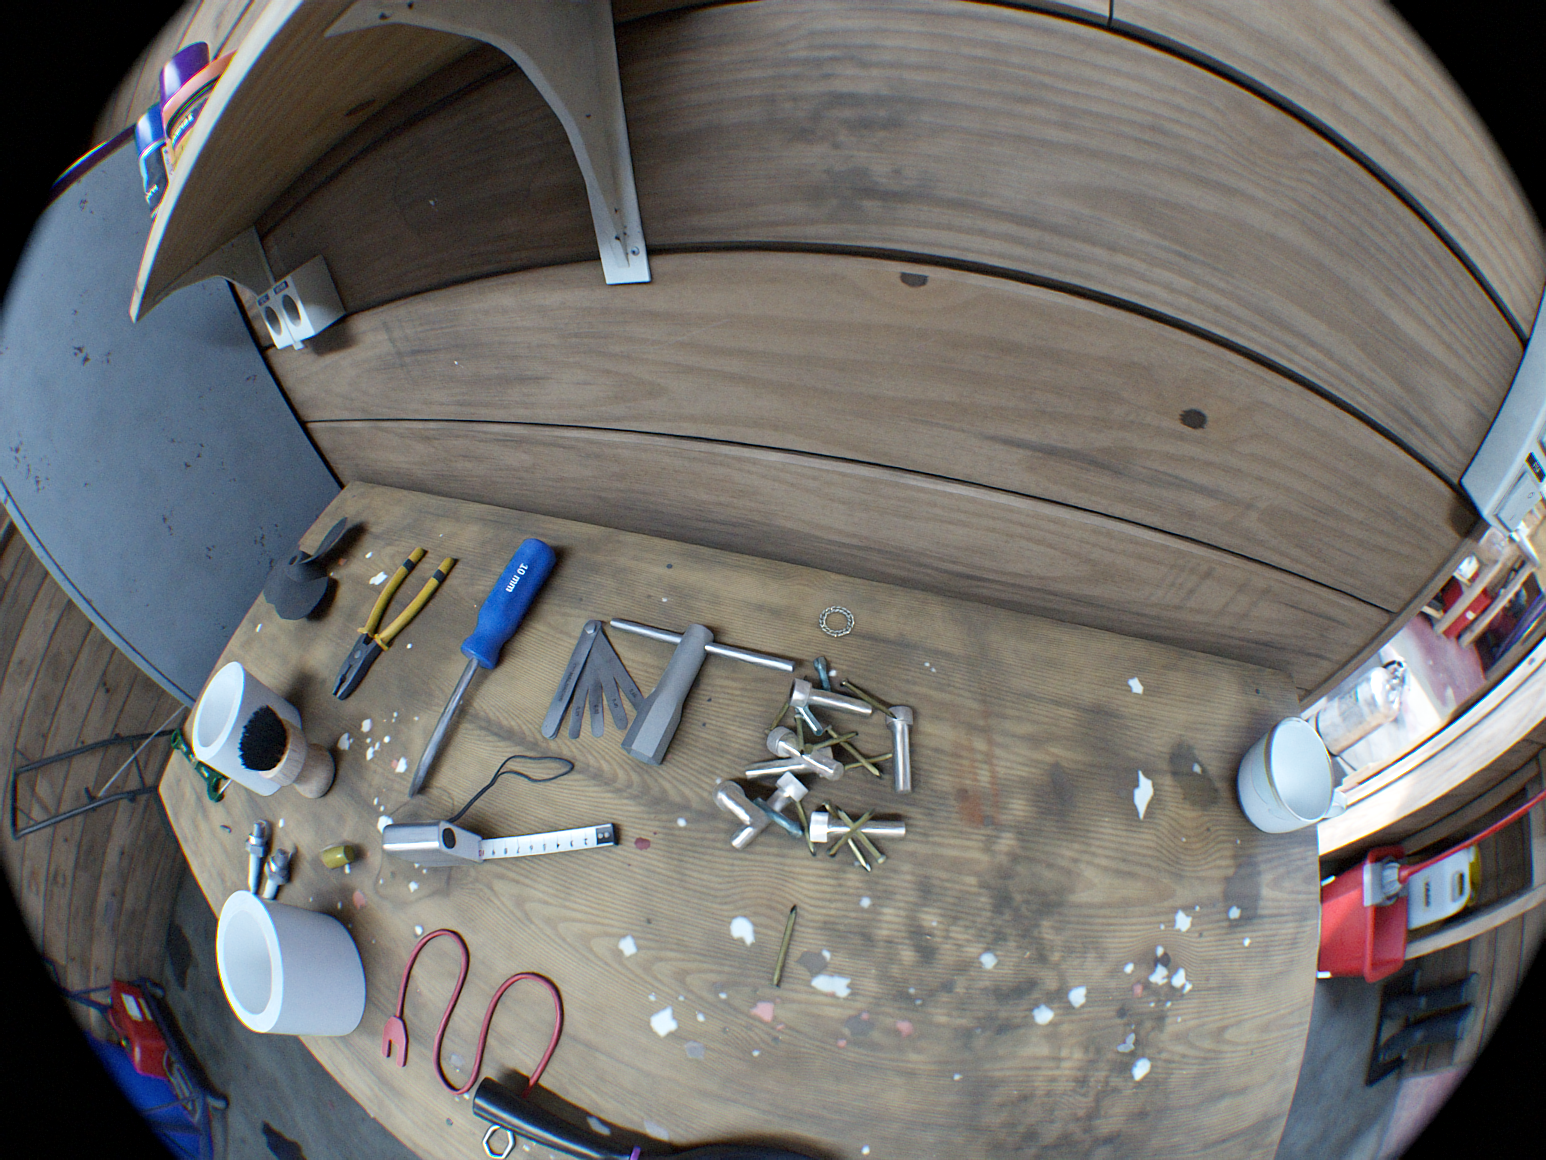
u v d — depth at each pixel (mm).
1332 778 192
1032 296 203
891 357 257
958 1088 171
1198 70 79
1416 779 436
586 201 218
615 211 215
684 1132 160
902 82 140
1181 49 76
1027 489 295
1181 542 280
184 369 257
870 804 285
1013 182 162
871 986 217
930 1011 204
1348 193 73
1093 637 349
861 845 270
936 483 319
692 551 419
